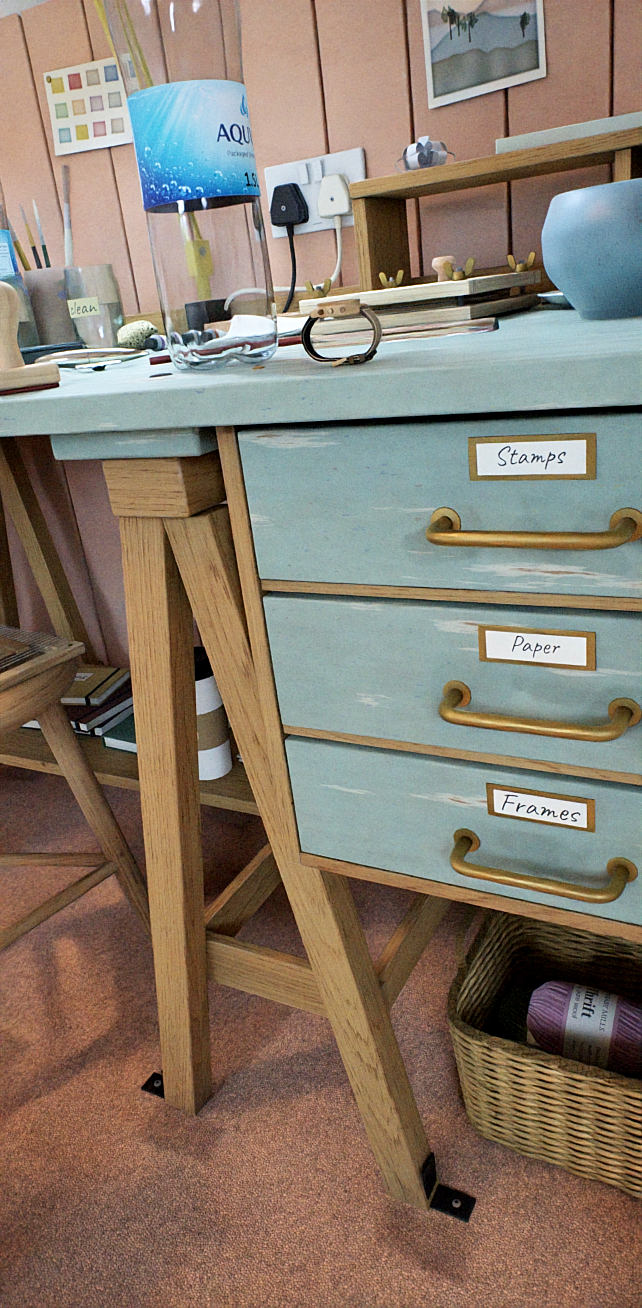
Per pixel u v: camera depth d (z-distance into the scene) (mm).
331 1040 1051
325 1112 959
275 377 508
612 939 1013
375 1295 779
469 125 1073
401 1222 837
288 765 655
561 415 465
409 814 618
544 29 998
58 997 1172
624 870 548
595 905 575
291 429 541
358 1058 799
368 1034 779
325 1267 806
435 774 593
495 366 437
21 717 887
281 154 1193
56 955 1251
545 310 863
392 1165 839
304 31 1117
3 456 1504
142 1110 989
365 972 776
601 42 978
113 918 1314
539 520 490
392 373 464
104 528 1619
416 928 894
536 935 1061
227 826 1510
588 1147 833
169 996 903
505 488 491
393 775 611
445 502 512
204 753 1140
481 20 1021
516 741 553
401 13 1060
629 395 414
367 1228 835
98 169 1332
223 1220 859
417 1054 1017
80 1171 927
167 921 852
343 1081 994
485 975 979
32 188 1400
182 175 577
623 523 456
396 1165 836
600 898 530
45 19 1277
